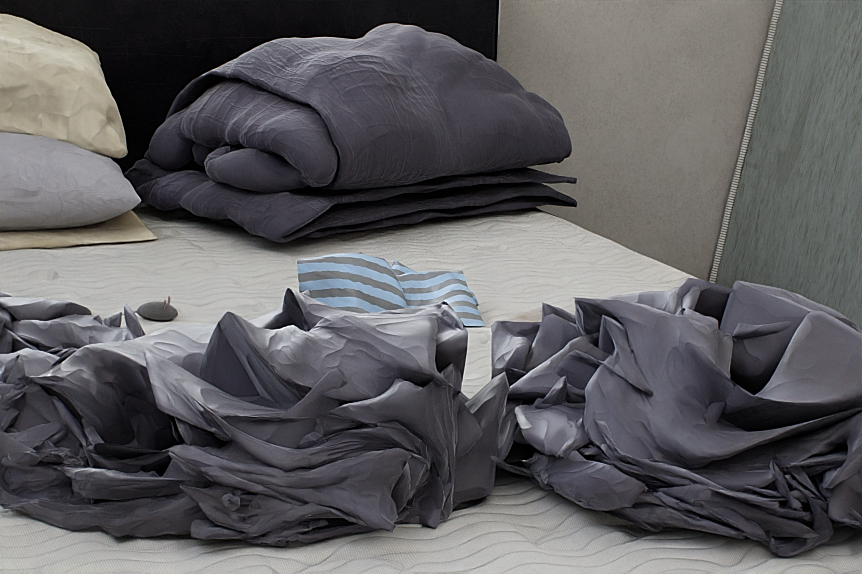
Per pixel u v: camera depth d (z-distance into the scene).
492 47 3.424
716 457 1.486
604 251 2.693
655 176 3.783
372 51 2.838
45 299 1.961
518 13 3.540
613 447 1.519
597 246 2.730
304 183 2.624
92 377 1.589
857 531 1.551
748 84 3.822
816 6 3.624
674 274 2.547
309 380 1.513
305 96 2.660
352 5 3.271
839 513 1.476
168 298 2.189
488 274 2.502
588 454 1.547
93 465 1.547
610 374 1.575
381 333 1.541
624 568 1.447
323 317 1.644
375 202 2.787
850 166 3.454
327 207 2.602
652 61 3.703
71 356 1.638
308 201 2.603
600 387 1.566
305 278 2.188
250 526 1.455
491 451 1.590
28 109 2.685
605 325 1.627
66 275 2.407
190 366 1.674
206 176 2.812
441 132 2.763
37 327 1.908
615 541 1.523
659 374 1.569
